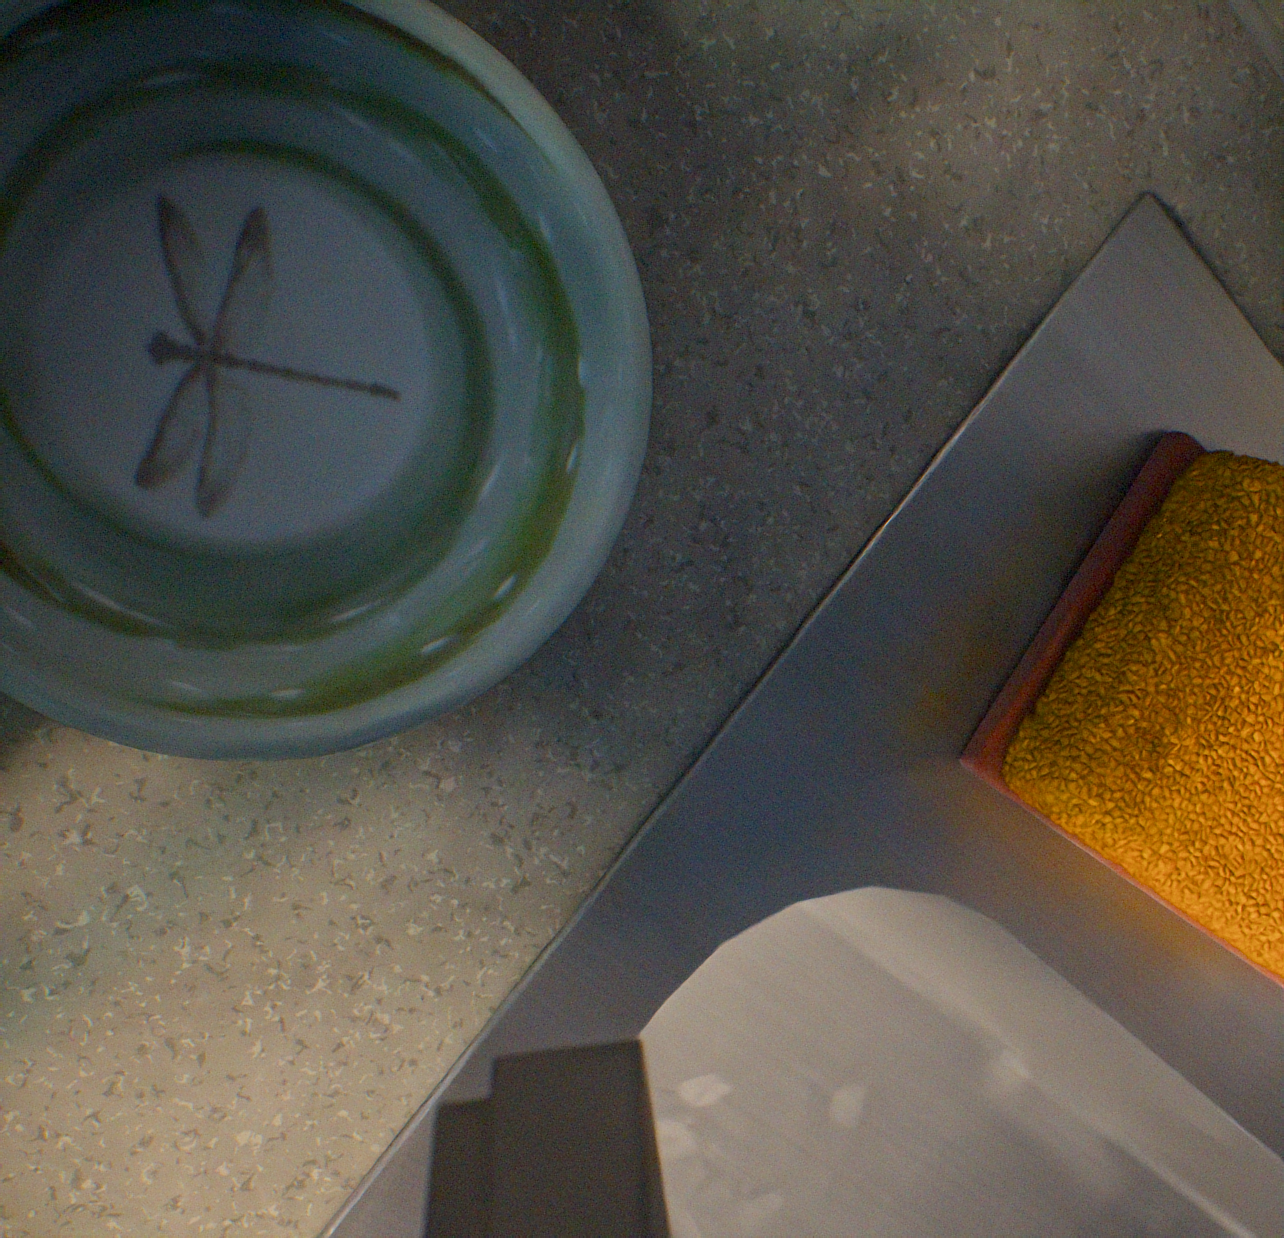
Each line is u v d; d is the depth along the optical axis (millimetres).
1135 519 311
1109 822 295
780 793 297
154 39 214
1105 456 313
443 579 249
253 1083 267
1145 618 296
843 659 296
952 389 296
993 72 285
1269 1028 370
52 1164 255
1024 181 293
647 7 255
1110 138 299
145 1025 256
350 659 243
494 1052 283
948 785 314
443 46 221
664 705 285
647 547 276
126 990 254
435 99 229
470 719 269
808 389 283
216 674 235
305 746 235
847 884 308
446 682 243
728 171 268
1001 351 299
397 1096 279
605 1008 291
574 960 286
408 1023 276
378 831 266
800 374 282
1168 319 312
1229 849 311
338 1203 278
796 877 303
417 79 226
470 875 275
